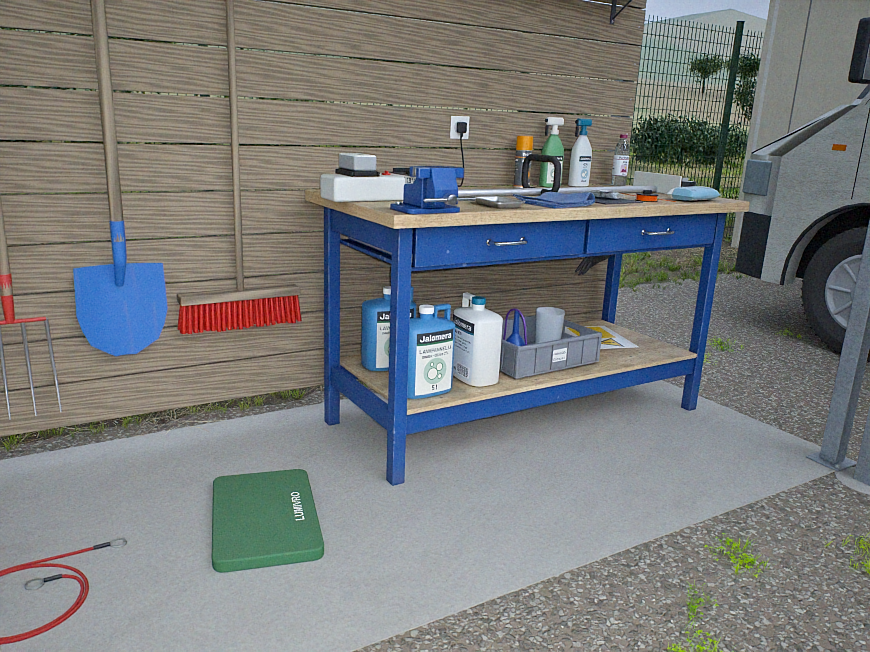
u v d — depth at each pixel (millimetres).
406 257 2035
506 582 1788
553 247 2306
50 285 2136
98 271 2158
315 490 2183
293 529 1913
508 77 2769
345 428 2619
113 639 1542
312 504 2038
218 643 1544
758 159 4030
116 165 2046
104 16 1943
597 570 1858
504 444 2545
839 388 2440
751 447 2606
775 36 6424
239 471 2277
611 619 1676
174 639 1550
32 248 2086
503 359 2522
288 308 2472
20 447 2381
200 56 2183
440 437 2579
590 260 2743
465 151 2757
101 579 1734
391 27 2473
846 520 2149
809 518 2151
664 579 1833
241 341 2491
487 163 2823
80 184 2107
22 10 1926
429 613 1665
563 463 2423
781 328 4205
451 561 1863
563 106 2942
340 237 2581
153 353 2346
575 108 2977
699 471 2407
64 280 2152
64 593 1680
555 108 2924
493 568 1841
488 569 1836
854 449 2634
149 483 2182
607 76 3020
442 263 2102
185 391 2435
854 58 3290
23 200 2043
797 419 2887
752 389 3198
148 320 2263
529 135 2892
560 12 2814
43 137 2028
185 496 2118
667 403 2985
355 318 2701
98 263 2189
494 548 1927
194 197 2283
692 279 5451
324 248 2479
